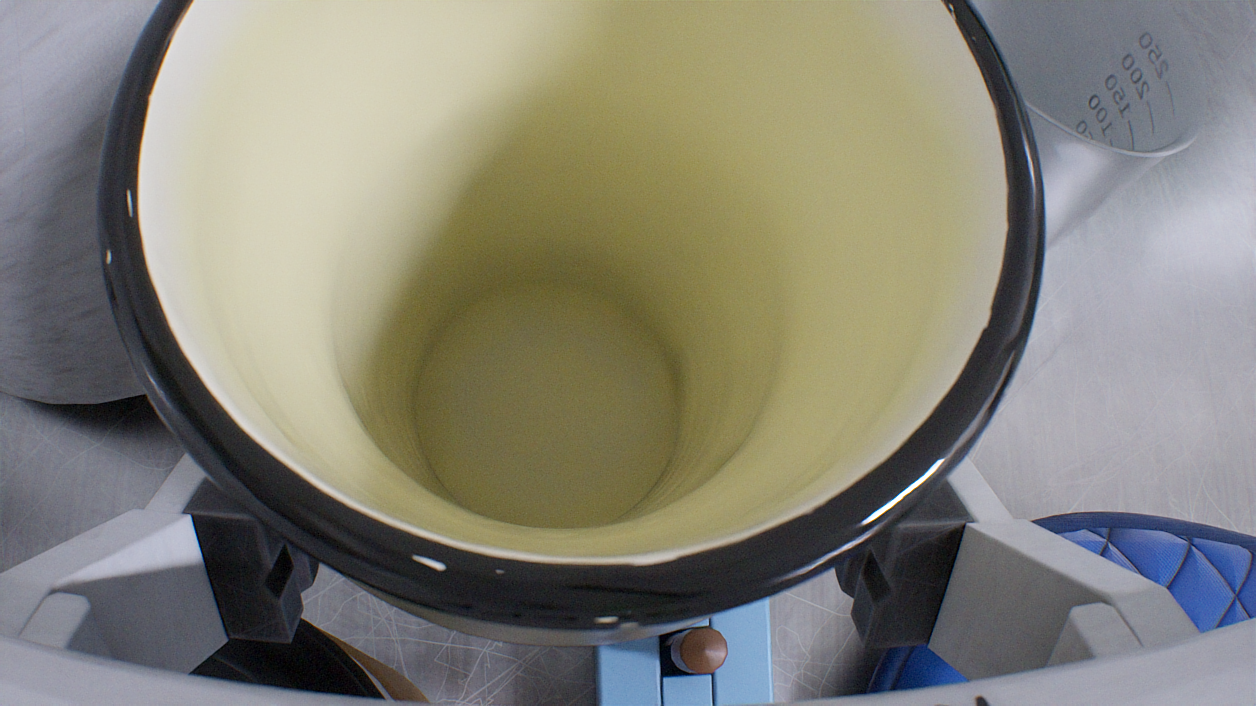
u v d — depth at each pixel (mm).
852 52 85
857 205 92
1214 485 222
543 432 163
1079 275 247
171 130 62
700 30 99
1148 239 255
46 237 128
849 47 85
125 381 187
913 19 75
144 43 58
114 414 212
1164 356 238
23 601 59
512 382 165
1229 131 281
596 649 179
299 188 90
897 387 70
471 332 165
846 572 98
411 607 76
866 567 92
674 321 150
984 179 68
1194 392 234
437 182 121
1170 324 243
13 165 109
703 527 76
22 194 115
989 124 67
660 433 162
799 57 93
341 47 87
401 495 80
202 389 50
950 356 62
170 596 76
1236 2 319
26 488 201
